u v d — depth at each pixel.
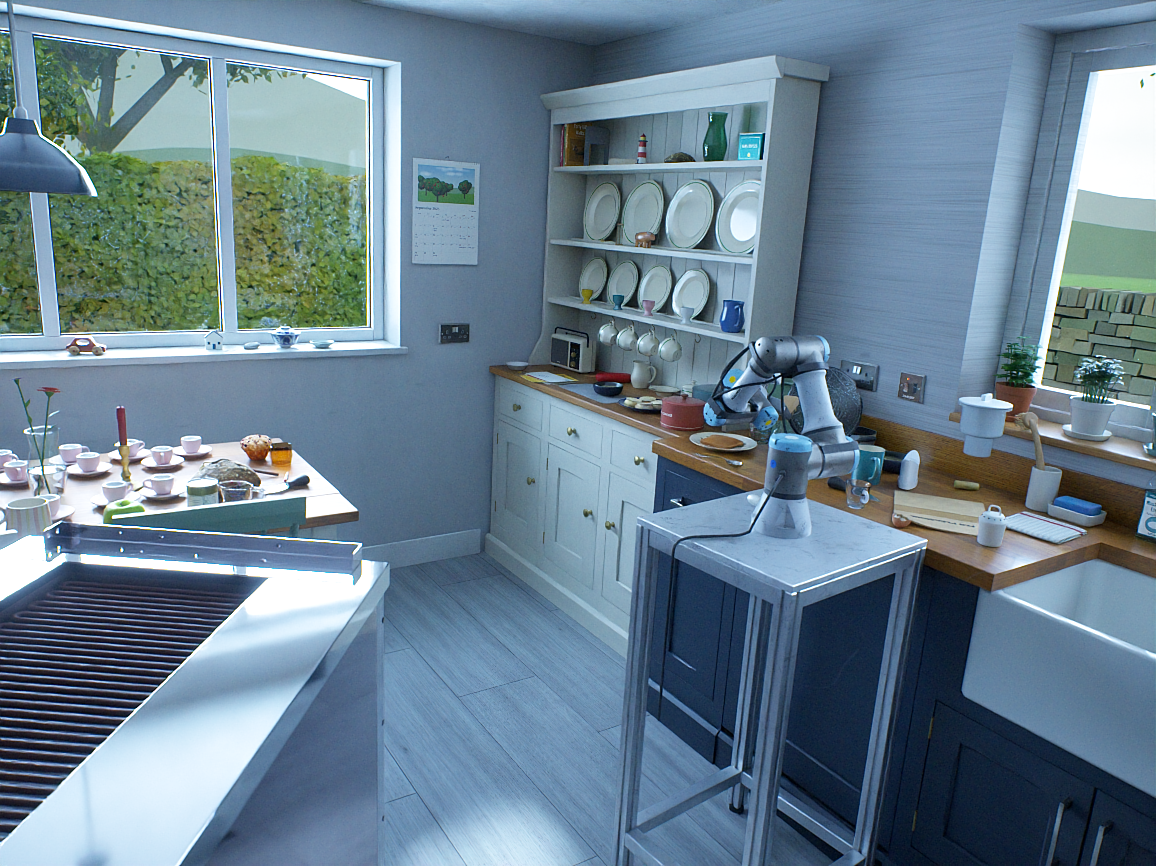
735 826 2.321
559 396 3.397
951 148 2.418
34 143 2.083
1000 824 1.831
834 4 2.707
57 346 3.123
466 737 2.647
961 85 2.376
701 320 3.311
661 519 1.900
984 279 2.412
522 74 3.651
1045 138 2.374
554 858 2.169
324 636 1.321
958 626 1.863
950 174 2.427
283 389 3.417
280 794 1.151
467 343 3.808
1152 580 1.906
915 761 1.988
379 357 3.602
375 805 1.663
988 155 2.329
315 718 1.273
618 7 3.093
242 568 1.544
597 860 2.170
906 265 2.573
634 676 1.976
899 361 2.623
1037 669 1.705
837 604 2.155
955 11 2.372
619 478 3.142
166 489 2.385
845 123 2.712
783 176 2.755
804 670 2.269
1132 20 2.141
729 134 3.096
